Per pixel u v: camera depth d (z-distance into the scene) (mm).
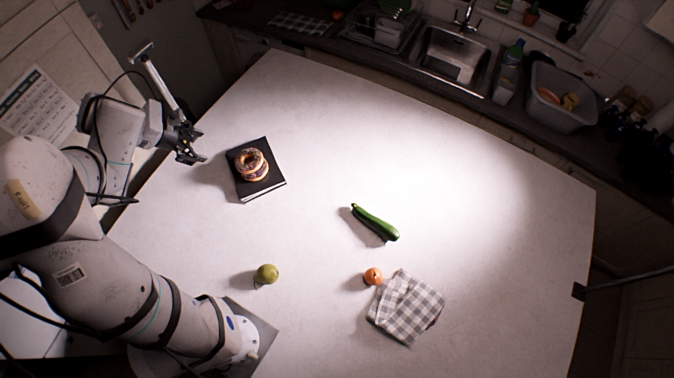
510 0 1211
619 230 1247
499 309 833
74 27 635
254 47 1730
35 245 170
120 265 264
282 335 817
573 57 1219
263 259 925
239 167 977
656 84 1014
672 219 943
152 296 299
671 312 1095
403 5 1389
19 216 156
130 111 488
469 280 882
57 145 750
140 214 995
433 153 1105
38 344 845
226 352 438
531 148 1238
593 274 1683
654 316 1198
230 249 939
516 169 1072
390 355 787
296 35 1418
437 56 1579
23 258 174
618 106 1143
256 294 873
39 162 180
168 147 697
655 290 1269
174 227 973
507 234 950
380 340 808
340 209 1003
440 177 1056
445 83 1251
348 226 975
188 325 369
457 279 885
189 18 1585
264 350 780
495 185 1039
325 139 1136
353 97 1238
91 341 1147
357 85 1272
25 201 156
